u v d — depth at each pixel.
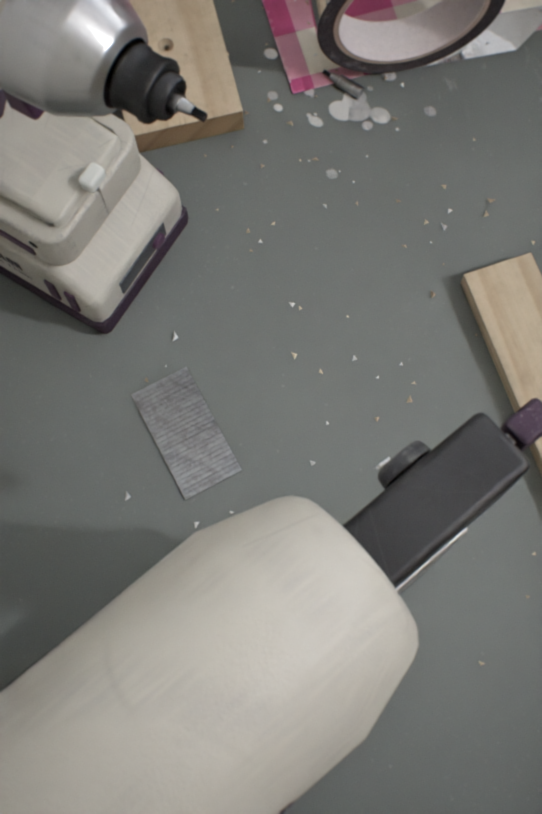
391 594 0.269
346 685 0.260
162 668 0.253
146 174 0.527
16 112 0.482
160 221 0.536
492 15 0.562
